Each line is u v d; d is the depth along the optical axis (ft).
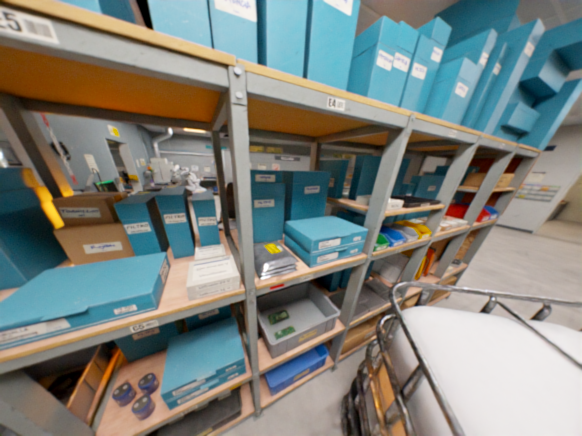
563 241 12.017
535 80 3.007
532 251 10.238
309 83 1.191
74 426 1.613
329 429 2.962
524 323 1.671
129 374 2.342
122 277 1.484
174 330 2.603
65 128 6.506
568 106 3.554
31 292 1.282
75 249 1.767
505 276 7.616
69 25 0.697
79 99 1.610
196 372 2.047
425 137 2.770
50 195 1.983
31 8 0.642
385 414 1.690
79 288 1.340
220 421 2.588
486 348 1.437
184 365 2.112
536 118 3.636
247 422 3.006
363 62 1.787
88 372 2.075
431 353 1.474
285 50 1.368
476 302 6.013
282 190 2.466
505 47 2.535
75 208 1.722
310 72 1.514
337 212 3.282
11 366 1.091
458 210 4.607
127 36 0.766
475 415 1.088
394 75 1.902
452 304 5.879
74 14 0.684
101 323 1.267
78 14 0.688
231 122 1.098
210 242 2.282
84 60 0.781
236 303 3.670
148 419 1.941
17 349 1.089
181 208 1.959
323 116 1.849
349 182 20.923
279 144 26.866
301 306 3.575
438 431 1.166
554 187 12.174
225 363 2.150
